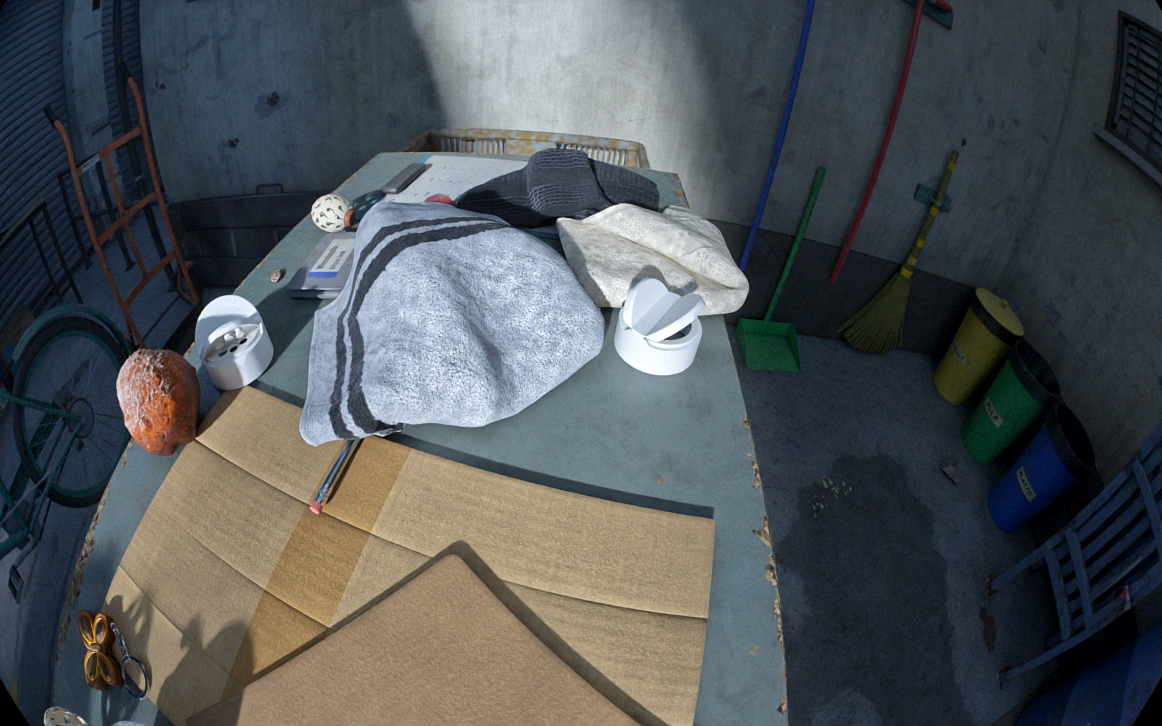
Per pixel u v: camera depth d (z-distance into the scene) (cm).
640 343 31.9
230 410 25.4
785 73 101.4
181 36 82.1
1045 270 103.3
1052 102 72.7
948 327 155.6
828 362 155.9
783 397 140.3
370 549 20.7
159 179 242.3
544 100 114.8
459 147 113.9
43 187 102.1
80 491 58.9
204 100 103.9
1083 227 77.2
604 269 37.4
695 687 16.8
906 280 136.0
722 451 28.5
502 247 32.2
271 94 107.8
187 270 134.2
